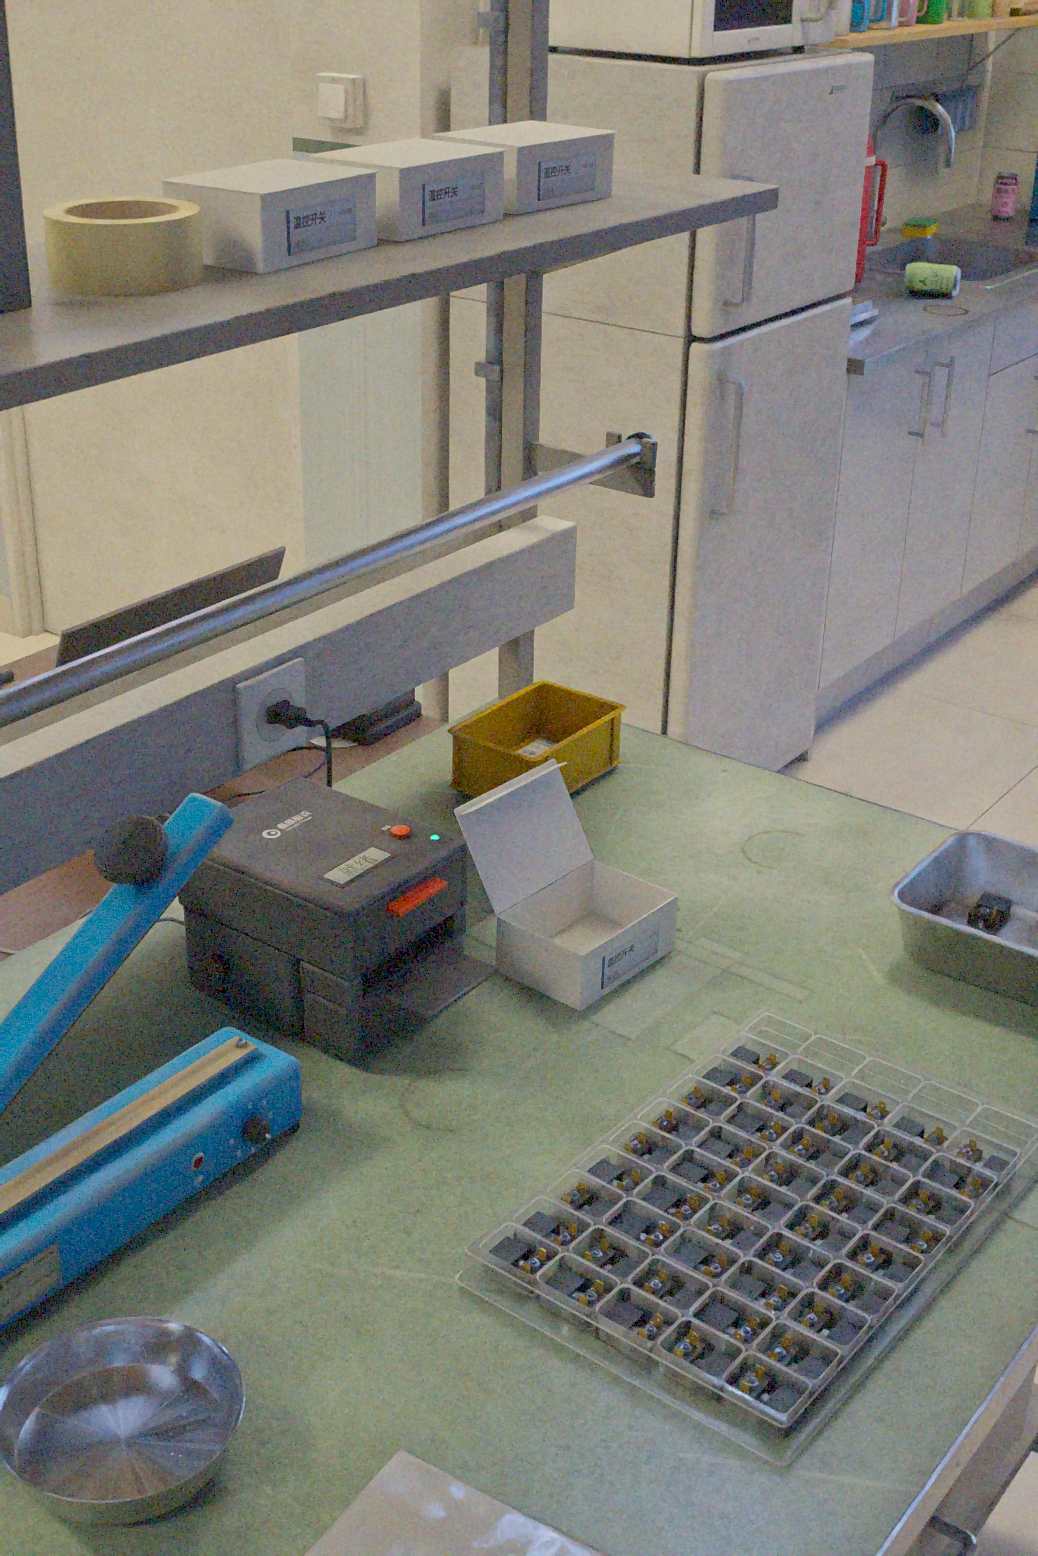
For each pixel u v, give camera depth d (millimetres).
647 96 2922
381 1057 1498
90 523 4176
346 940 1424
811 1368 1176
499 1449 1131
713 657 3341
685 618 3243
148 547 4085
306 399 3563
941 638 4473
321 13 3214
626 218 1553
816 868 1789
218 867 1488
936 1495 1127
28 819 1479
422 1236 1306
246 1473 1110
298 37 3263
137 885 1237
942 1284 1269
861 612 3883
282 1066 1374
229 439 3812
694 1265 1261
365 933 1438
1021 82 4939
